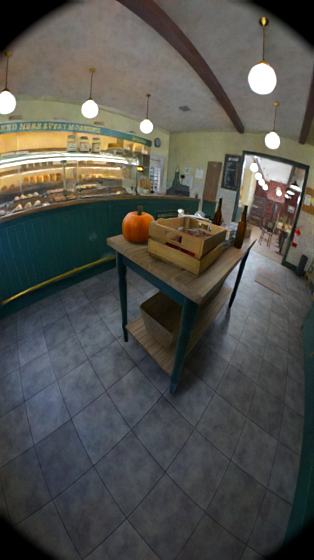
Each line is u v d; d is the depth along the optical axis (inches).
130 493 19.20
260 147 112.89
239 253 35.86
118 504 17.21
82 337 48.91
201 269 22.85
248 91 61.91
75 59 43.84
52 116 80.03
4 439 18.48
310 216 98.92
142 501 18.26
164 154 190.20
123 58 50.80
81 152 51.94
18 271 48.07
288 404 32.52
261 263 126.41
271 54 28.99
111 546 10.91
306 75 27.67
